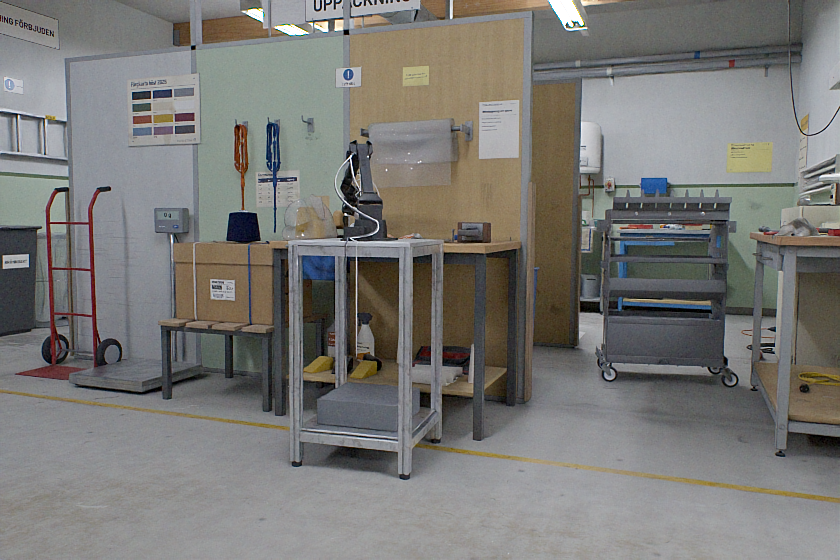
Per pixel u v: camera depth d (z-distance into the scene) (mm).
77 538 2081
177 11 7591
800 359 3972
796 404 3023
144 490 2453
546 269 5299
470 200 3673
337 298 3070
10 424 3226
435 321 2955
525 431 3174
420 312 3821
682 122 7337
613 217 4072
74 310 4723
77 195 4643
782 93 6986
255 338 4218
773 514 2288
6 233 5566
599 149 7434
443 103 3689
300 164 4022
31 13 6326
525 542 2076
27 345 5231
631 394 3871
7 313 5630
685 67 7194
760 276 3916
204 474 2611
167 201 4381
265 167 4108
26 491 2436
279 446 2940
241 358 4265
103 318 4639
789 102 6970
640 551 2024
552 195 5243
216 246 3599
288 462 2746
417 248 2594
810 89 6263
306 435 2672
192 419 3327
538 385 4068
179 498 2385
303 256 3185
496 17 3553
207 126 4233
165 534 2112
